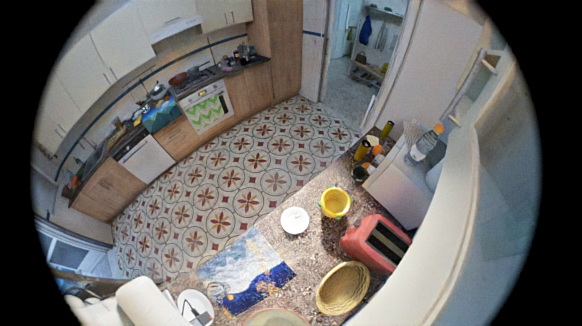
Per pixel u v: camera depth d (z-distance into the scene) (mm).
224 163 1951
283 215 673
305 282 530
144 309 87
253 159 1968
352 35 3532
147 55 895
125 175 1333
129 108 1285
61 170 610
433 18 250
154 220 1524
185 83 1524
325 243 614
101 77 617
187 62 1501
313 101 2571
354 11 2820
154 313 94
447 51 314
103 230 1181
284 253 599
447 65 361
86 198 895
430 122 631
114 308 63
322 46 1650
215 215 1589
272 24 1351
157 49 1079
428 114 617
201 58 1595
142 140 1302
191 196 1710
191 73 1500
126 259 1180
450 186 114
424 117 650
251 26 1527
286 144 2080
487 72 175
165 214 1576
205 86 1475
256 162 1942
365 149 729
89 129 898
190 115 1523
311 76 2205
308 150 2018
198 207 1637
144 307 89
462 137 136
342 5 2397
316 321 432
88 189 898
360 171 761
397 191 544
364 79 2931
